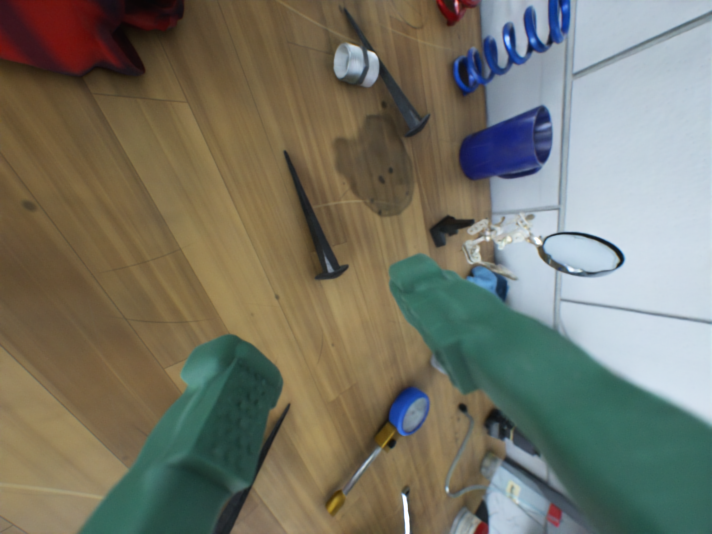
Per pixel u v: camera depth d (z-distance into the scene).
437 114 0.294
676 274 0.297
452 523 0.490
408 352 0.317
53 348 0.122
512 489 0.493
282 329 0.200
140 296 0.140
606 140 0.295
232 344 0.072
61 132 0.115
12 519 0.120
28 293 0.115
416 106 0.268
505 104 0.357
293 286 0.201
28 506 0.123
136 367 0.143
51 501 0.128
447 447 0.430
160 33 0.132
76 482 0.133
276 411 0.206
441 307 0.055
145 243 0.139
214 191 0.157
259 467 0.190
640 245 0.310
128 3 0.121
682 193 0.268
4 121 0.105
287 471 0.220
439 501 0.437
